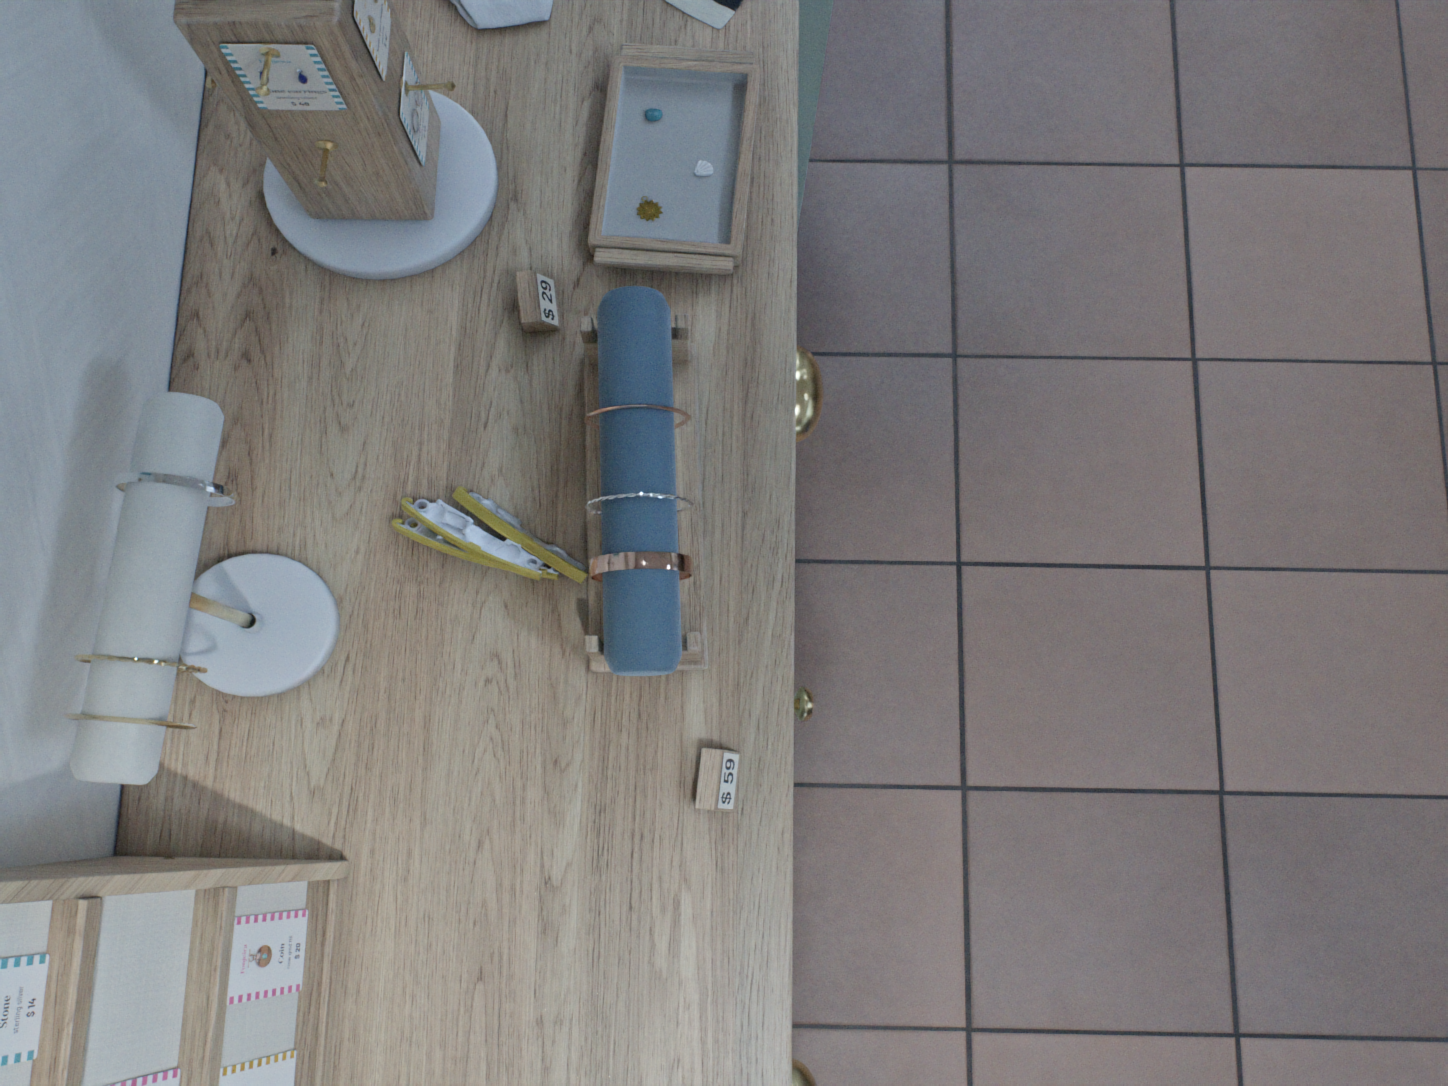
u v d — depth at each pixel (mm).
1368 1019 1785
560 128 1072
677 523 908
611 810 953
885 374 1988
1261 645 1896
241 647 963
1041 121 2079
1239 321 2003
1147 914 1816
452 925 937
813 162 2067
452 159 1043
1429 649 1893
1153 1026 1784
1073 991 1794
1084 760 1862
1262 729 1870
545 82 1081
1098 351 1994
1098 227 2038
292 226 1033
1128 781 1855
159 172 1006
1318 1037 1782
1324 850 1833
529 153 1068
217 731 968
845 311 2011
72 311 876
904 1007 1791
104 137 916
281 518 1002
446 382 1025
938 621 1906
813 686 1887
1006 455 1960
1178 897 1820
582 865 945
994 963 1803
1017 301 2013
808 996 1795
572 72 1083
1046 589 1915
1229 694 1881
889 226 2041
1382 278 2017
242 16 761
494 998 926
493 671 976
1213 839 1837
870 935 1812
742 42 1088
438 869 945
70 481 878
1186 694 1881
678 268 1023
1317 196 2048
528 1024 922
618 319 917
